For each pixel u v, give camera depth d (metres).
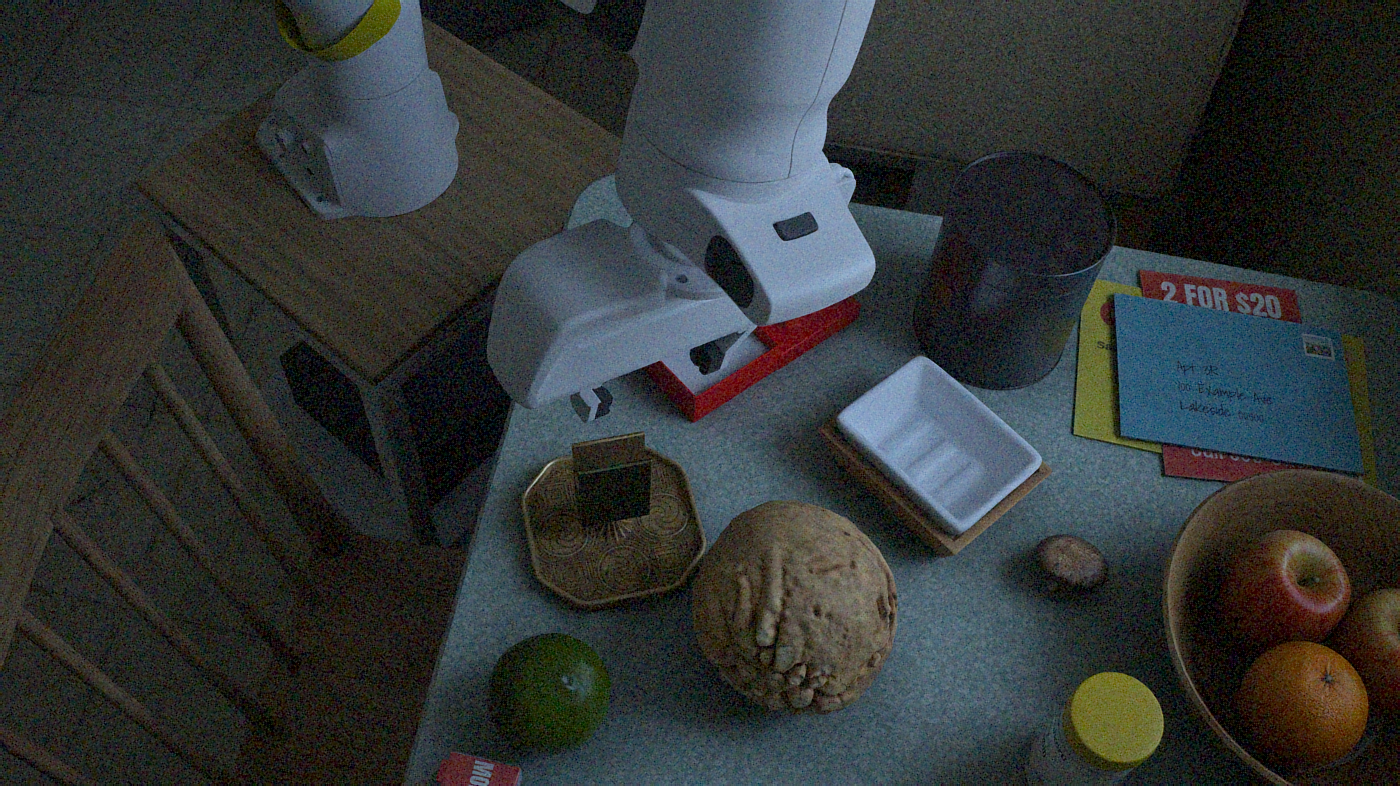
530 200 1.251
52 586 1.601
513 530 0.824
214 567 0.934
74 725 1.497
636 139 0.547
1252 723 0.709
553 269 0.583
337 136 1.164
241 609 0.982
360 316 1.164
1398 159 1.127
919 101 1.220
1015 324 0.838
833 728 0.756
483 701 0.758
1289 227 1.379
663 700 0.763
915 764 0.744
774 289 0.531
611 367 0.632
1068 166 0.850
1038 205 0.830
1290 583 0.723
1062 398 0.897
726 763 0.742
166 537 1.649
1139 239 1.319
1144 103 1.176
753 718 0.758
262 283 1.182
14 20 2.241
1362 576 0.792
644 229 0.623
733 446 0.866
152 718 0.861
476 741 0.744
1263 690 0.702
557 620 0.790
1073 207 0.831
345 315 1.164
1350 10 1.274
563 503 0.827
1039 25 1.139
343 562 1.134
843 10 0.475
